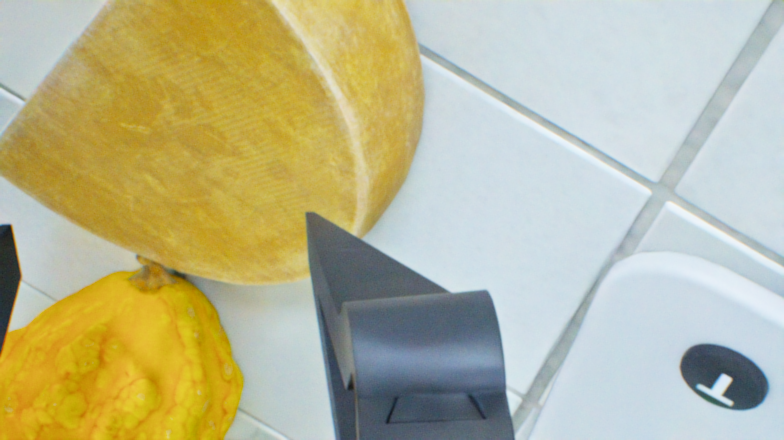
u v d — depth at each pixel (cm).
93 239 43.5
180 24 28.2
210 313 41.7
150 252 36.5
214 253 34.9
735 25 26.0
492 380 19.9
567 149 30.5
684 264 28.9
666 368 31.4
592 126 29.6
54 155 34.6
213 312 42.0
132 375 39.4
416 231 35.4
